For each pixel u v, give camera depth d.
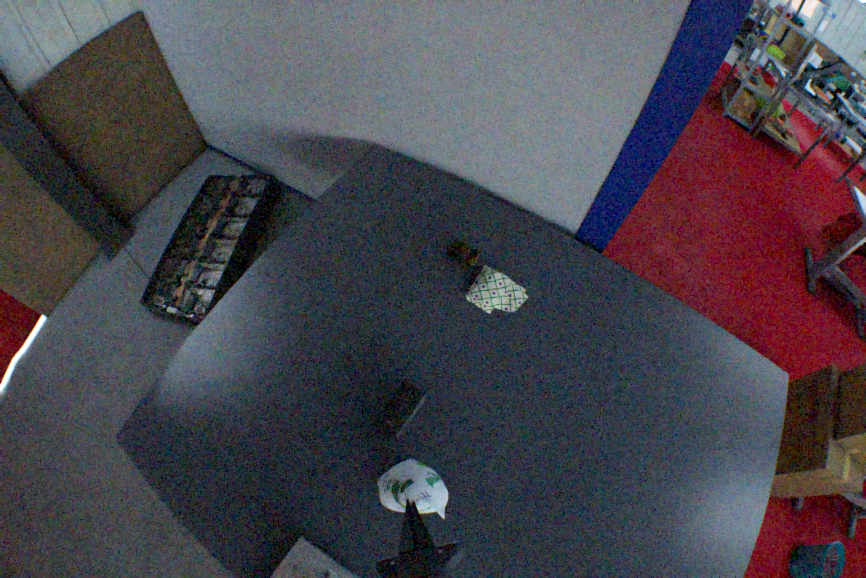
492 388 0.817
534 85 0.748
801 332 1.628
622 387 0.815
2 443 1.114
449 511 0.680
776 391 0.786
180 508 0.635
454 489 0.704
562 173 0.914
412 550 0.375
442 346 0.866
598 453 0.737
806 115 3.534
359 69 0.996
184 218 1.764
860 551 0.826
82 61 1.115
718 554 0.578
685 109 0.567
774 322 1.666
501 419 0.782
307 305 0.912
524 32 0.648
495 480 0.714
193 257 1.634
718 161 2.414
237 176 2.129
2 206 1.043
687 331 0.890
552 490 0.700
